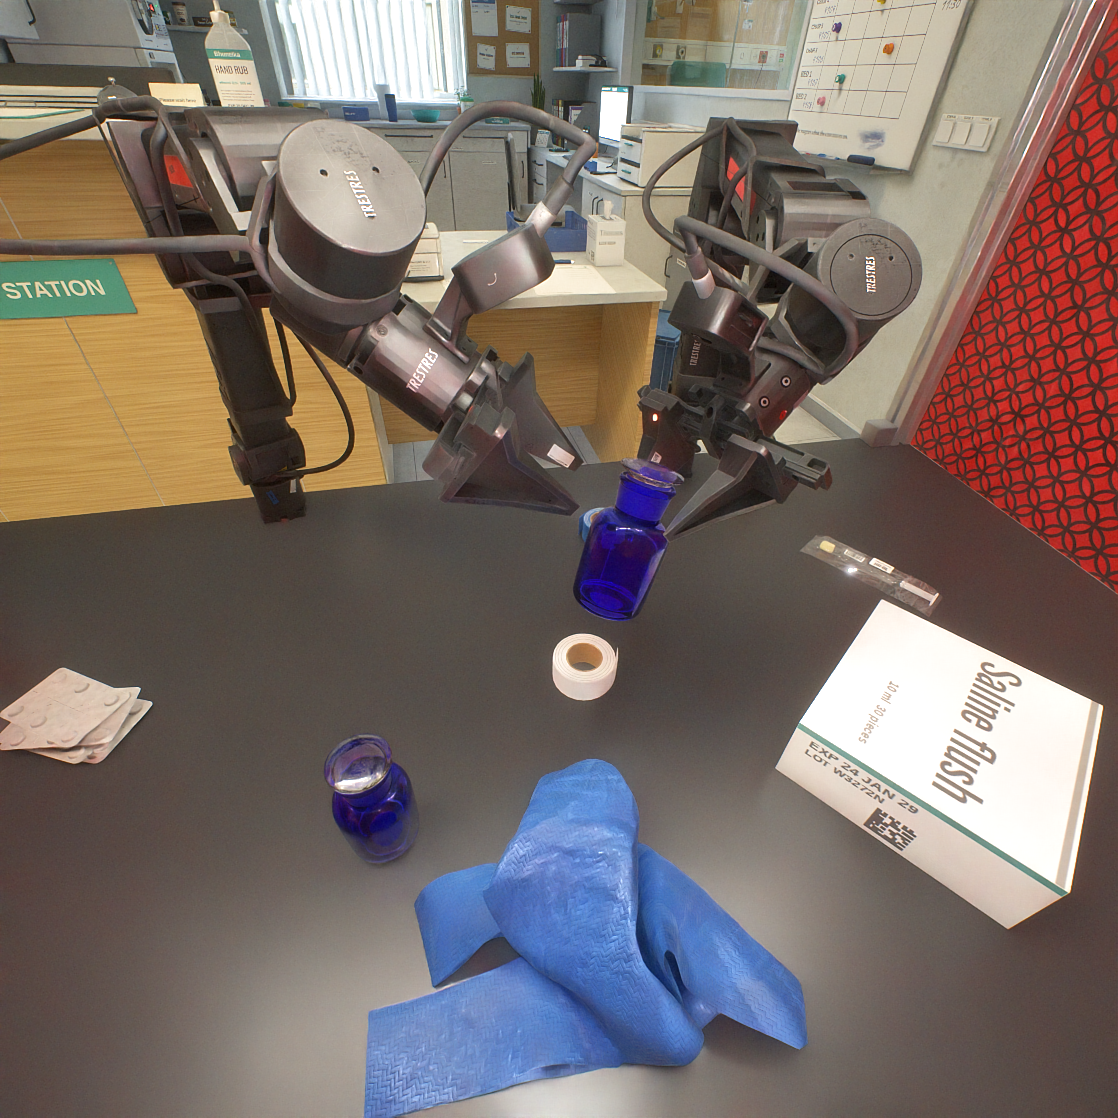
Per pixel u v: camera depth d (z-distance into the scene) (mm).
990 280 811
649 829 463
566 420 2215
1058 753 444
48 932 395
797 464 356
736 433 384
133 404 1480
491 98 4803
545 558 723
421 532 756
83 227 1227
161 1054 348
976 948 405
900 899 428
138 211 441
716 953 373
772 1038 363
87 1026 357
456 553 725
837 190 402
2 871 424
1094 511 718
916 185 1953
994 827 398
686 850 451
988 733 457
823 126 2307
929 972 393
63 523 748
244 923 403
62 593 649
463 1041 355
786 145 497
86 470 1555
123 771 487
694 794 487
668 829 464
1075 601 691
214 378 1491
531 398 381
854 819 469
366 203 242
